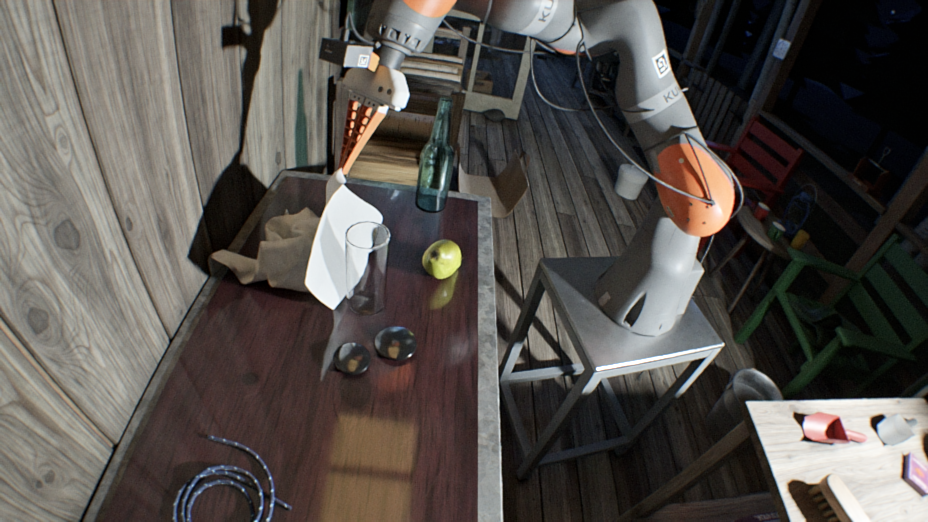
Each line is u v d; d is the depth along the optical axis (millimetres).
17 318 269
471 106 3764
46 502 295
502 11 618
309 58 987
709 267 2588
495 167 3016
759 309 1917
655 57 703
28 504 272
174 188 525
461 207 960
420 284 753
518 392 1640
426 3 527
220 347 571
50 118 277
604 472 1422
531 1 594
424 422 555
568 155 3441
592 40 739
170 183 512
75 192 329
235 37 593
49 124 278
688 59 3727
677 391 1169
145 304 487
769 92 2540
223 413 496
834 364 1456
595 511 1301
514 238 2402
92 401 377
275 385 548
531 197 2784
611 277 1044
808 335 1561
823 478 575
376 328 662
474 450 536
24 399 279
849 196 5141
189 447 448
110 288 407
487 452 541
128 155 406
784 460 642
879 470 637
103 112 347
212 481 421
